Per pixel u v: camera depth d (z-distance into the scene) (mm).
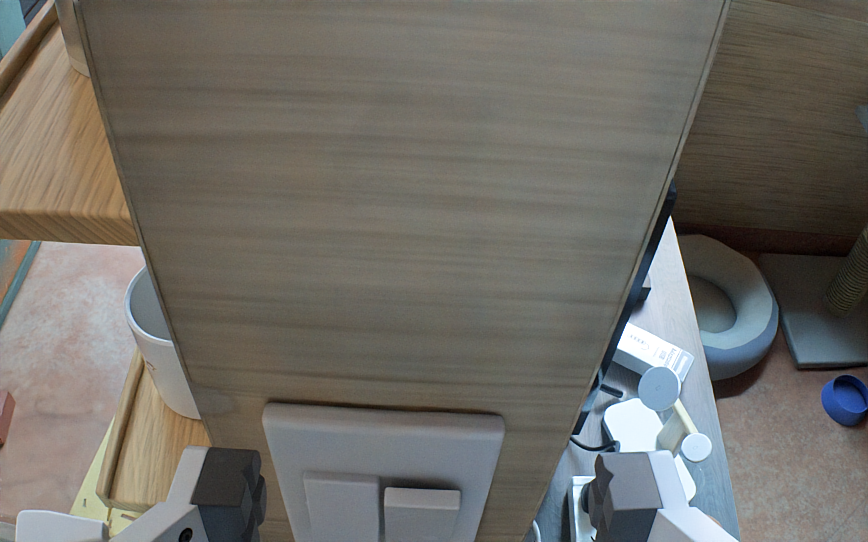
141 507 479
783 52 1566
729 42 1559
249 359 212
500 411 229
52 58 336
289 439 226
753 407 1702
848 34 1509
